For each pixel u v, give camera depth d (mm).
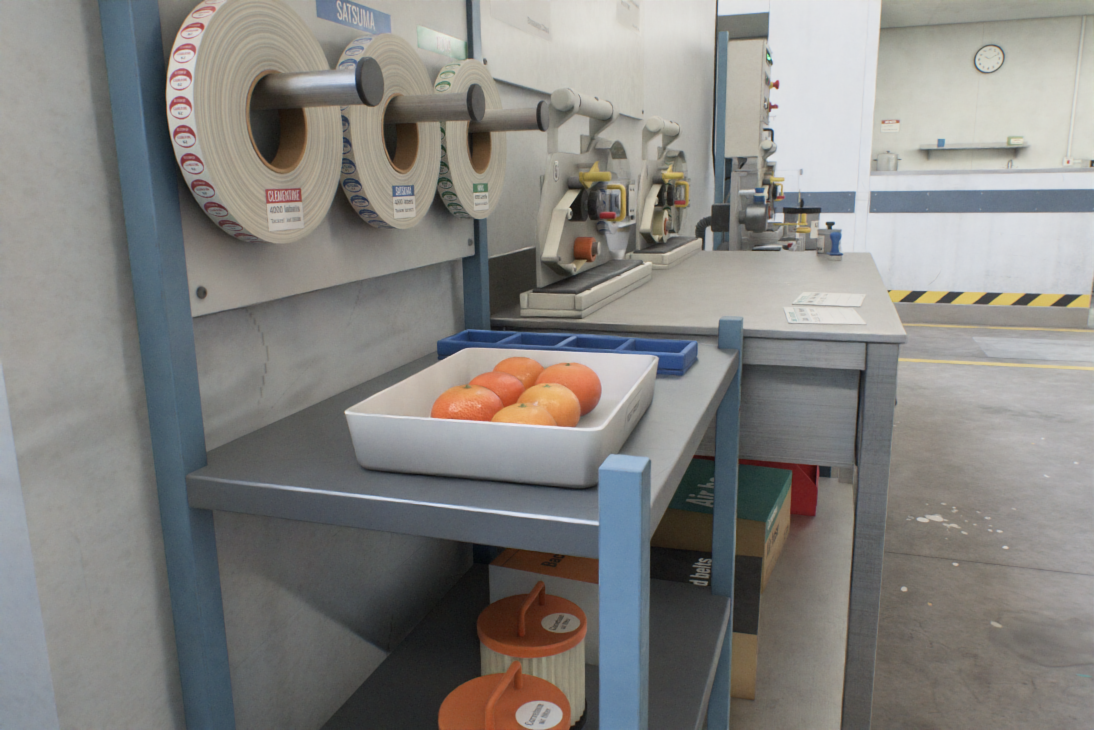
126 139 626
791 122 6325
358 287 1007
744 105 3374
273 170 704
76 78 621
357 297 1006
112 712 685
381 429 660
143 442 701
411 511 618
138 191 632
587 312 1299
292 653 919
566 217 1334
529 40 1464
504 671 889
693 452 783
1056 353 5166
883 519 1180
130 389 685
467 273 1236
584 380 783
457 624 1151
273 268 784
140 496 701
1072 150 9365
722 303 1408
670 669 1037
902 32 9646
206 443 773
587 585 1028
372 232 949
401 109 885
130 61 610
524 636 892
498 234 1419
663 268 1923
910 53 9665
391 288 1083
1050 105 9341
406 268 1030
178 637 716
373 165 856
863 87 6174
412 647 1096
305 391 916
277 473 679
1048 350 5256
